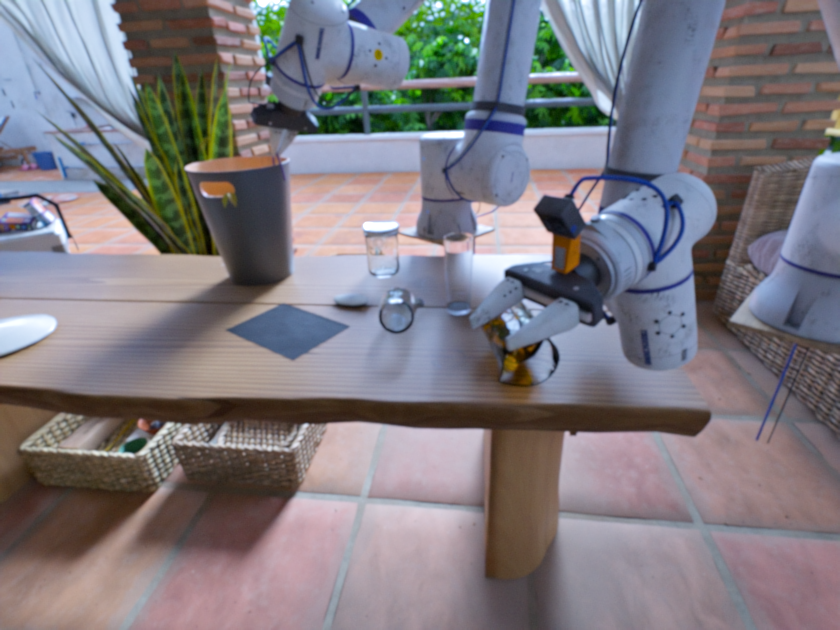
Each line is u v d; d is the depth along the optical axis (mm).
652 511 1109
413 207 3970
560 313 464
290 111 907
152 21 1859
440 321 901
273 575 1000
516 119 1100
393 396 689
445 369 748
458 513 1126
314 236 3301
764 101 1738
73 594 979
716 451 1277
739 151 1828
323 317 934
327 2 762
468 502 1154
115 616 934
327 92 5966
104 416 767
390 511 1139
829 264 728
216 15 1883
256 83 2230
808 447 1279
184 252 1794
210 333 893
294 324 912
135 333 905
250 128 2182
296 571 1006
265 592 967
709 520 1082
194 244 1867
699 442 1311
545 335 470
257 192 984
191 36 1882
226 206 982
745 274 1730
